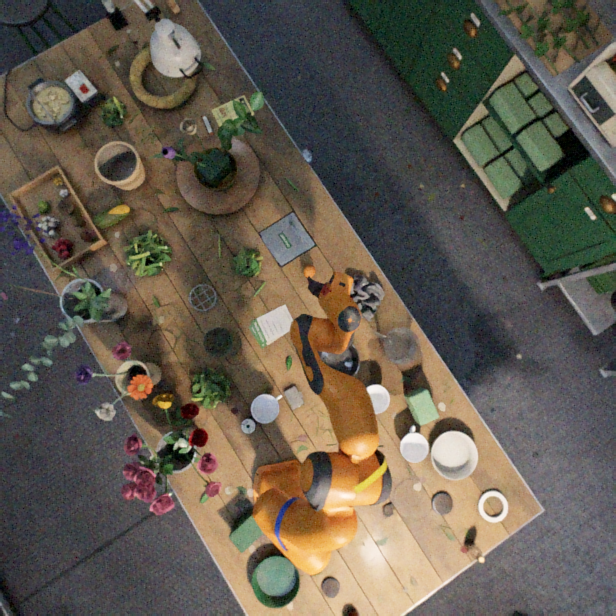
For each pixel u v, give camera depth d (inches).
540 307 93.52
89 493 86.84
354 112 98.56
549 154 74.60
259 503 40.11
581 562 86.97
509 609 85.61
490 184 92.02
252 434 54.80
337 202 95.75
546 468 89.21
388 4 85.62
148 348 55.95
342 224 58.53
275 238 58.16
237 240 57.99
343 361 55.92
